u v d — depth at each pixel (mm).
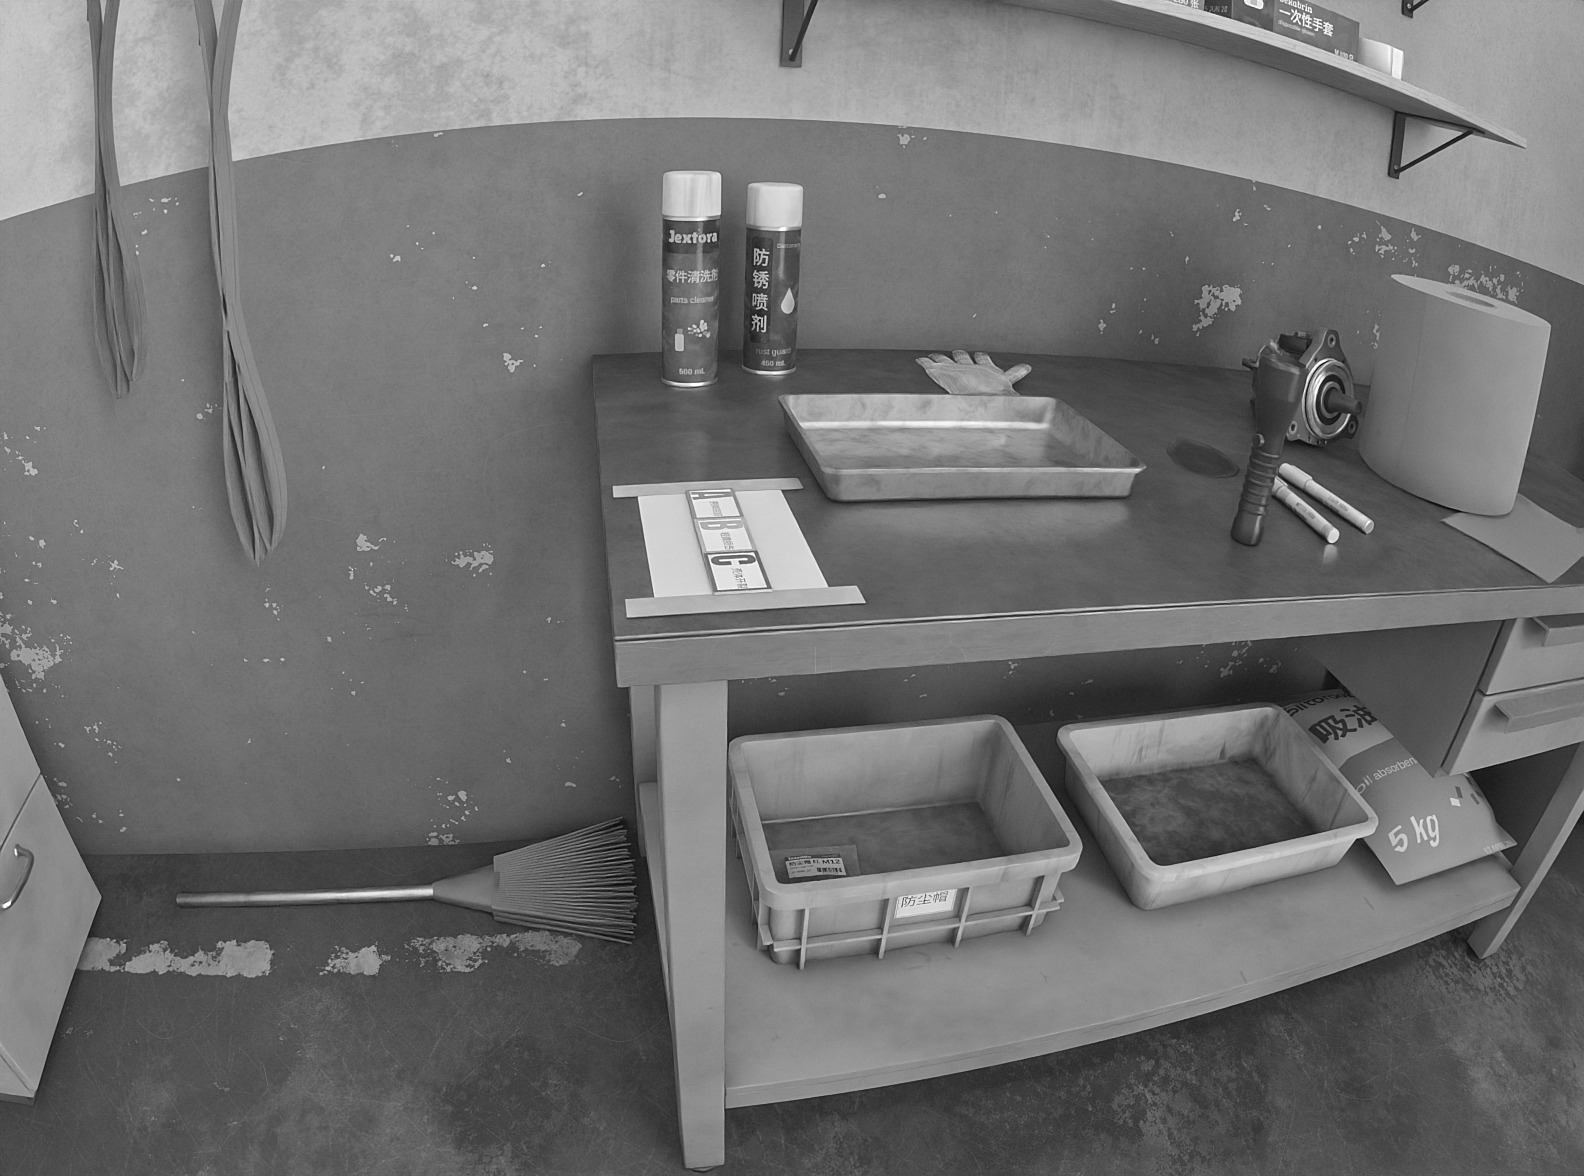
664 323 1052
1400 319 900
